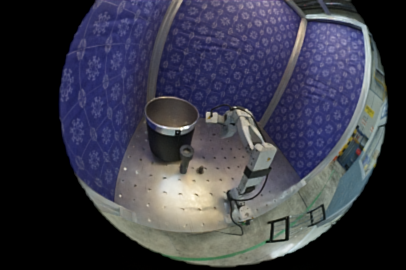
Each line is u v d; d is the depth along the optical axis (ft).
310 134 1.390
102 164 0.281
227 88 1.965
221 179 1.051
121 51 0.488
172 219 0.403
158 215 0.374
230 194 0.714
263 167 0.618
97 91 0.314
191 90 1.803
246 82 2.003
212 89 1.898
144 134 1.166
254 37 1.590
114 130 0.581
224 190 0.913
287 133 1.897
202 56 1.569
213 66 1.699
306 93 1.628
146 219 0.256
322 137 1.139
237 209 0.583
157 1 0.561
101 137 0.360
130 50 0.625
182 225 0.379
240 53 1.693
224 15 1.289
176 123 1.431
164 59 1.415
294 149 1.622
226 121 1.077
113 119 0.569
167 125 1.401
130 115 0.951
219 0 1.116
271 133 2.323
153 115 1.115
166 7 0.851
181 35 1.307
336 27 0.672
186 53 1.476
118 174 0.481
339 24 0.550
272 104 2.343
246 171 0.622
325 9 0.592
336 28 0.685
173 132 0.813
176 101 1.281
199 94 1.880
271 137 2.290
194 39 1.397
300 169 1.323
